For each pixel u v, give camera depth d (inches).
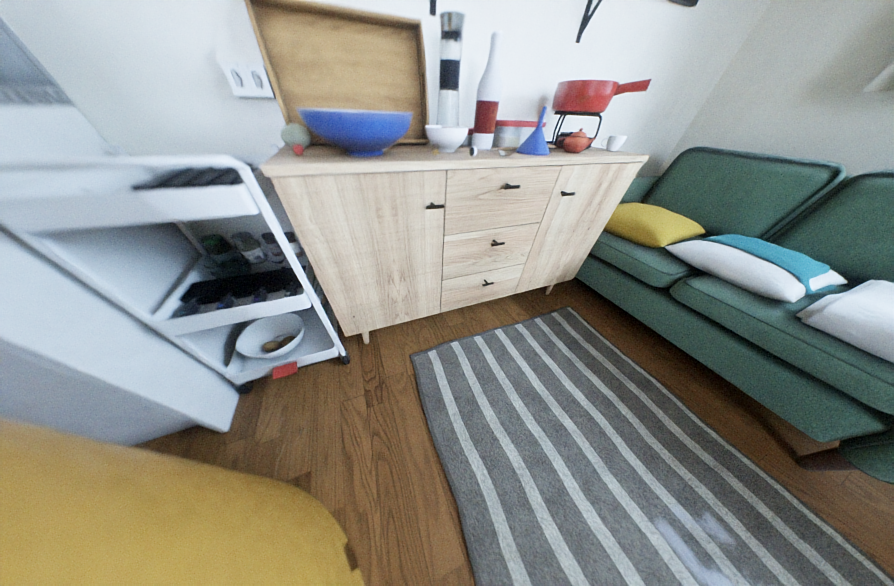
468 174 24.61
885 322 21.92
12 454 6.79
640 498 25.70
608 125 44.63
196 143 26.07
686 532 23.71
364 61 25.88
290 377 35.93
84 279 17.84
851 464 24.58
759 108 43.40
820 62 37.15
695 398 35.59
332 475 26.55
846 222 31.67
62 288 17.33
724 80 46.39
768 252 30.36
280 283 27.86
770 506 25.53
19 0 17.62
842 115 36.53
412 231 26.80
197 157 14.23
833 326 23.80
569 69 35.29
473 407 32.94
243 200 17.58
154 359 22.75
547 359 40.00
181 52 21.76
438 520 23.94
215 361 28.36
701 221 44.13
